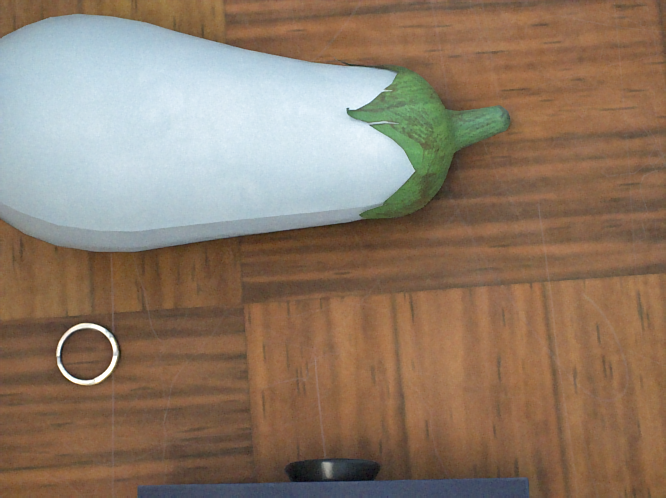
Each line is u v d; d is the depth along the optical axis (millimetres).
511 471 553
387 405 558
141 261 570
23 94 505
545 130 583
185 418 556
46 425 555
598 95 586
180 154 510
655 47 591
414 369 561
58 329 563
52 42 513
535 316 566
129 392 558
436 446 554
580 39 591
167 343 563
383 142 529
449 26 592
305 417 557
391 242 572
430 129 533
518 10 594
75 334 563
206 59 523
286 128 520
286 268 569
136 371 560
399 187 536
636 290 568
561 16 593
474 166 579
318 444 554
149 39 521
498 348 563
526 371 561
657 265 571
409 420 557
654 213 575
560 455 554
